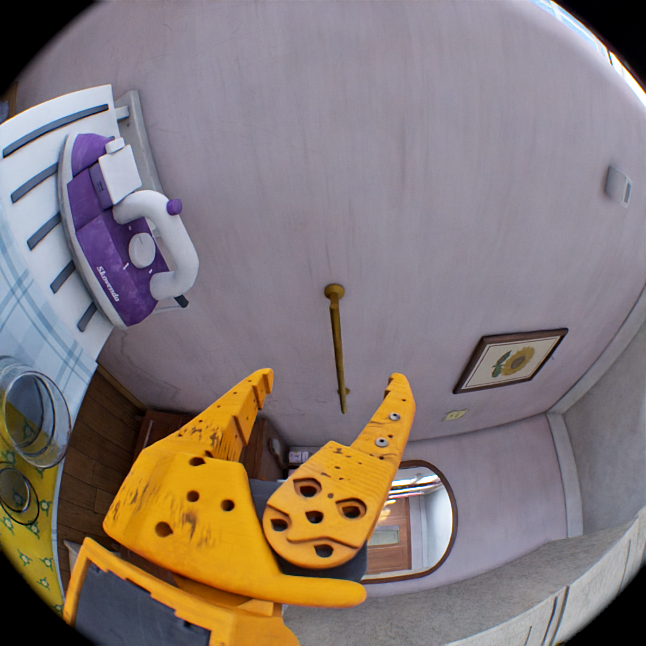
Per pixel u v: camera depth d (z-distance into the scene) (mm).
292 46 194
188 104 245
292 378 776
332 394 848
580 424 888
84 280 192
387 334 624
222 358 710
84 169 130
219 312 574
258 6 124
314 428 1093
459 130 280
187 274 248
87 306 207
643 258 331
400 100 258
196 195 368
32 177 81
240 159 330
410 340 640
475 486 1024
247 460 870
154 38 119
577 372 847
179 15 96
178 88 218
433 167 334
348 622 418
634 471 310
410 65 211
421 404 921
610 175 216
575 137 208
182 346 675
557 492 813
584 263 418
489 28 110
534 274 467
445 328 607
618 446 510
